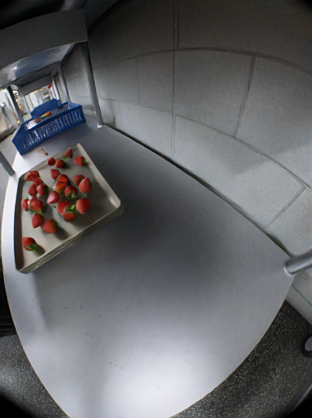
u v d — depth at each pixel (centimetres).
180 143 45.1
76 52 57.7
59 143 65.9
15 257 21.7
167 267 26.6
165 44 23.6
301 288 27.0
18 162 59.2
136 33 25.2
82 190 33.1
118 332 18.3
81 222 30.9
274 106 17.3
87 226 27.7
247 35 10.9
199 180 47.9
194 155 43.2
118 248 29.3
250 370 19.4
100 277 25.1
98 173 39.3
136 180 42.6
